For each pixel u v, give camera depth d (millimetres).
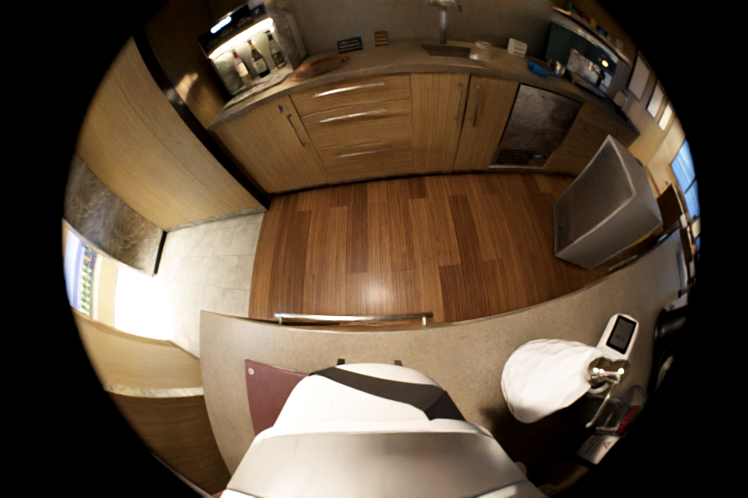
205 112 762
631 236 479
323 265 1307
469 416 190
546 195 1309
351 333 274
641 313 140
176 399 316
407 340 261
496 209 1319
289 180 1386
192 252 1540
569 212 983
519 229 1229
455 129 1024
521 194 1344
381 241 1329
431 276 1190
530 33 633
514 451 127
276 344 274
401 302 1147
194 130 711
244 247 1458
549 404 95
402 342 260
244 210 1527
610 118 568
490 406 191
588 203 763
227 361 260
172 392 336
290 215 1522
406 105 892
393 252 1287
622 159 413
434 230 1315
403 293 1168
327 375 60
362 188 1536
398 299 1157
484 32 775
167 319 1221
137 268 1139
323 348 267
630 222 440
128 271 1732
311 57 972
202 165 950
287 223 1493
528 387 132
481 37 822
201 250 1528
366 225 1394
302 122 951
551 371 118
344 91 801
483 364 227
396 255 1276
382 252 1296
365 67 691
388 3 664
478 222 1296
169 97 438
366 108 904
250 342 277
